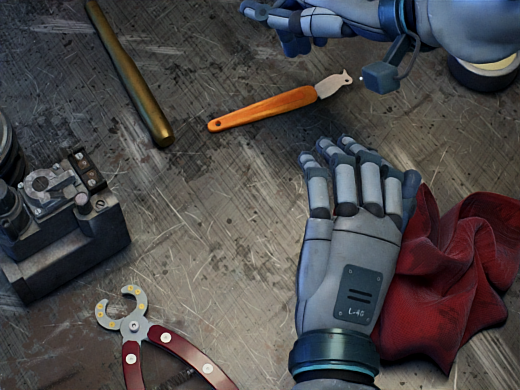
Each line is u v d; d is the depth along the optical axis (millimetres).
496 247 790
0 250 769
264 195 854
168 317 796
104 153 878
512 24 594
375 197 656
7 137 804
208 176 864
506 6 592
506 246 818
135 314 788
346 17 719
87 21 959
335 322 629
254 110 892
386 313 746
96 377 770
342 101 903
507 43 616
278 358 777
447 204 846
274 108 890
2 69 931
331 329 621
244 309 799
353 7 713
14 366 774
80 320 795
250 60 929
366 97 905
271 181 861
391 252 650
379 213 650
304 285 635
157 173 867
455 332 735
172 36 946
